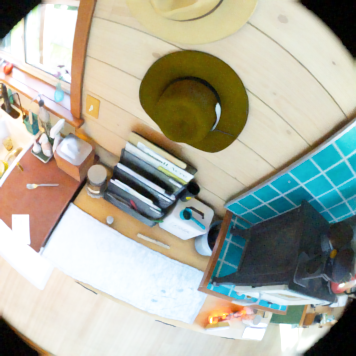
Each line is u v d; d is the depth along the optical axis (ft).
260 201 2.447
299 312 3.929
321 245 1.618
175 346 4.836
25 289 4.020
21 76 2.654
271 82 1.352
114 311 4.848
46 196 2.877
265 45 1.118
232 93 1.573
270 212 2.534
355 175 1.375
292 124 1.552
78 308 4.485
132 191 2.811
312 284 1.376
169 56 1.514
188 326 2.885
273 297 1.962
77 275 2.660
